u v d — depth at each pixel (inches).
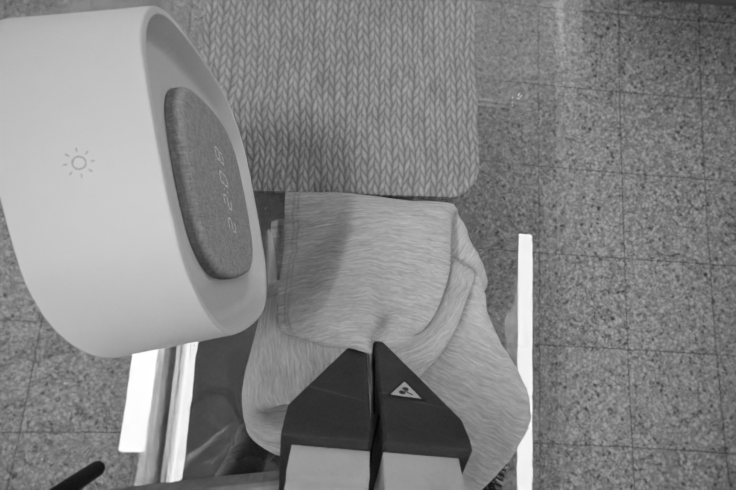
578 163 49.84
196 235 4.55
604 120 50.94
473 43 8.94
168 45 5.11
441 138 8.57
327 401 4.67
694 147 51.49
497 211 48.09
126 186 3.65
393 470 4.04
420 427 4.42
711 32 53.90
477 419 7.18
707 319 48.56
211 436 25.37
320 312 6.48
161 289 3.85
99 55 3.71
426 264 6.95
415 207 7.62
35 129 3.59
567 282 47.67
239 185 6.90
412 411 4.69
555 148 49.84
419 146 8.51
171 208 3.72
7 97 3.60
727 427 47.00
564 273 47.79
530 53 51.30
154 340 4.34
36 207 3.59
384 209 7.55
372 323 6.19
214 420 25.51
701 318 48.51
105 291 3.77
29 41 3.74
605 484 44.94
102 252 3.67
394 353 6.13
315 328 6.39
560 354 46.45
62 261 3.65
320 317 6.43
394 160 8.42
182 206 4.47
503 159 49.04
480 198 48.12
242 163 7.85
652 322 47.92
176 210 4.39
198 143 4.97
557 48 51.73
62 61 3.67
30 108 3.60
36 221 3.59
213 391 25.73
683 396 47.04
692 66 53.01
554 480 44.51
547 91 50.79
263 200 27.63
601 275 48.16
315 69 8.54
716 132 52.03
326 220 7.66
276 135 8.27
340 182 8.26
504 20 51.61
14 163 3.57
